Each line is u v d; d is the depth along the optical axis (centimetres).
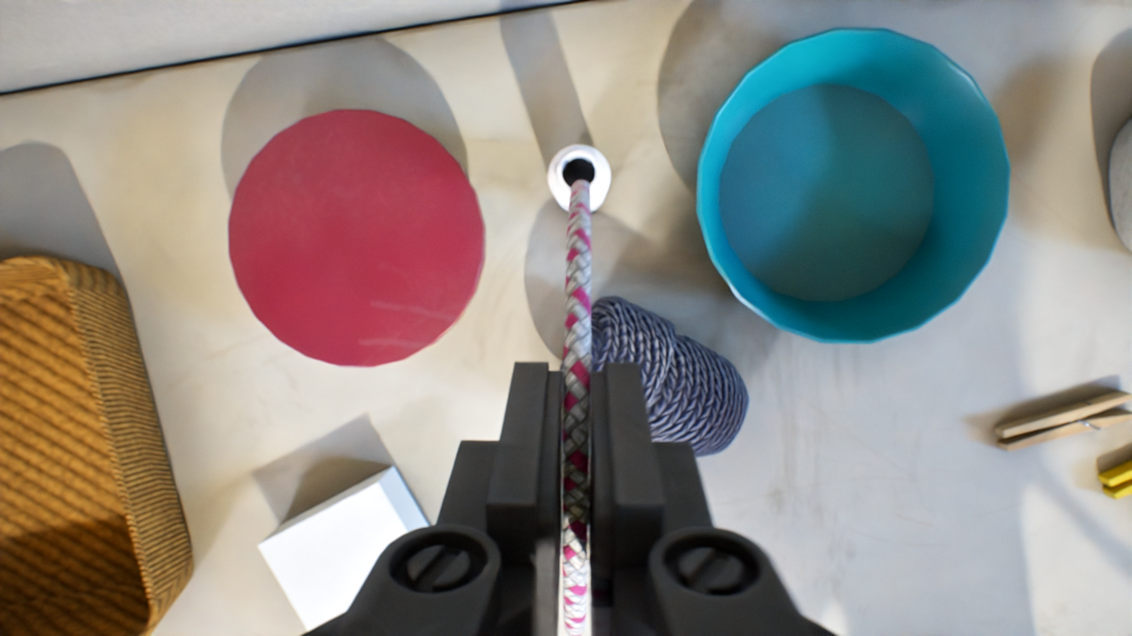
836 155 40.1
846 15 39.7
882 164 40.1
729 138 39.3
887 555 42.7
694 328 41.6
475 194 37.0
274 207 37.0
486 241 41.2
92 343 37.0
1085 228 40.7
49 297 41.4
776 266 40.7
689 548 7.9
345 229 37.0
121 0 31.6
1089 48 39.7
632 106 40.4
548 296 41.5
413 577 7.2
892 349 41.5
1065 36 39.7
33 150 41.0
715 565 7.6
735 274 38.0
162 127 40.8
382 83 40.4
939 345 41.5
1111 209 40.6
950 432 42.0
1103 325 41.2
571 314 11.5
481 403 42.1
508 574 8.0
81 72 40.0
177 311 41.8
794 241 40.6
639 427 9.4
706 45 40.0
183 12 33.9
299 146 36.7
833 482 42.3
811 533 42.7
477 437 42.3
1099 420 40.8
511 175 40.8
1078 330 41.3
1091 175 40.4
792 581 43.0
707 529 7.9
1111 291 41.0
